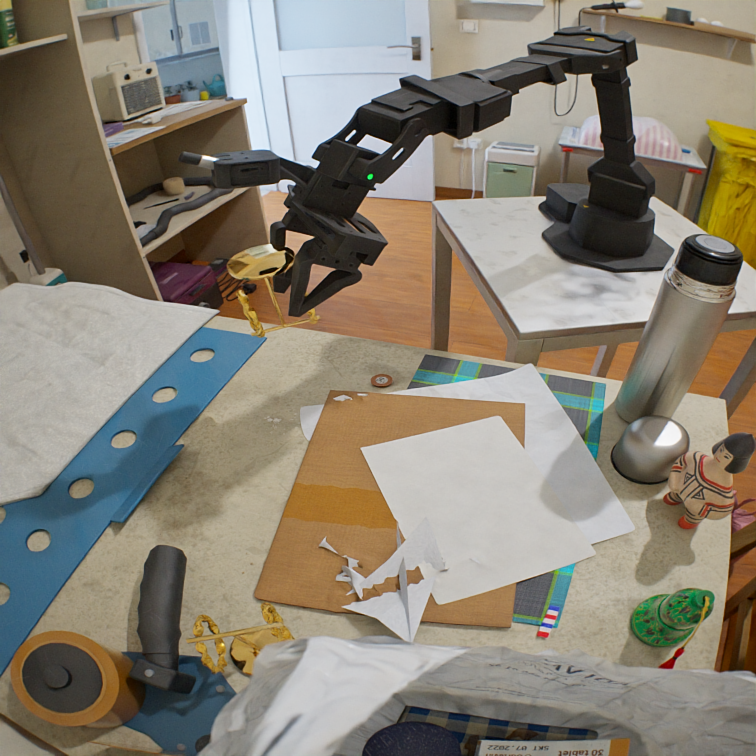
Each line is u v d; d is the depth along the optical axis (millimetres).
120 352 691
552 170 2517
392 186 2778
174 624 369
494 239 843
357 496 503
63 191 1369
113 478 526
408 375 646
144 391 634
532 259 788
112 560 449
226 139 1811
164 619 366
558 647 370
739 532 704
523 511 479
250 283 2189
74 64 990
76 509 491
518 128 2387
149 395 628
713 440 536
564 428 557
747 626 760
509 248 817
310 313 485
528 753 264
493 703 332
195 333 725
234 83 2511
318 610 413
